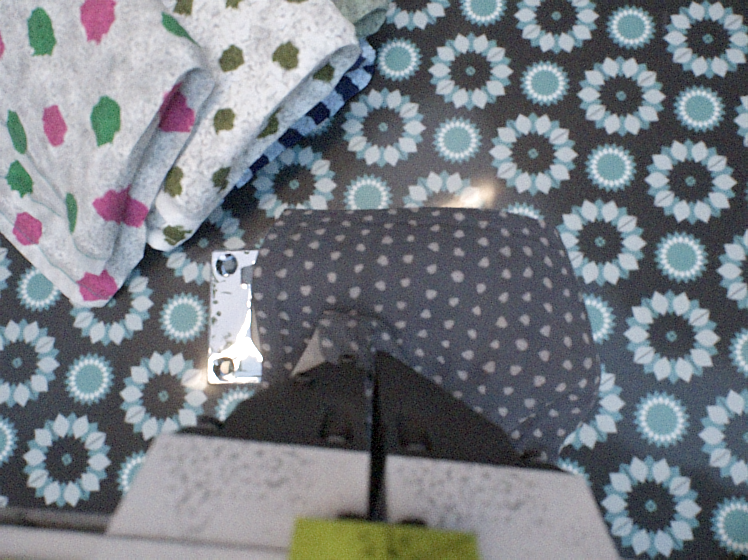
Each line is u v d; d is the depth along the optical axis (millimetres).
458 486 86
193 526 73
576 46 223
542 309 168
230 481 80
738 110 214
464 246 167
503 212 179
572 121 217
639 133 215
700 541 190
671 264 206
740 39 219
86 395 210
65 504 203
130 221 191
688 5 223
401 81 224
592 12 225
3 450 208
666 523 191
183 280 215
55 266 211
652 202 210
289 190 219
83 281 207
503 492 87
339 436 97
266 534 73
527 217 181
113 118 161
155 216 200
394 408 114
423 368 181
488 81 222
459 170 217
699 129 214
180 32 155
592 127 217
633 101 217
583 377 168
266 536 73
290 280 166
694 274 205
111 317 214
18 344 215
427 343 175
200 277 215
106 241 185
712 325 201
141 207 186
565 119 218
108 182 167
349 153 220
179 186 180
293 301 169
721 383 198
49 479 205
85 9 159
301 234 178
